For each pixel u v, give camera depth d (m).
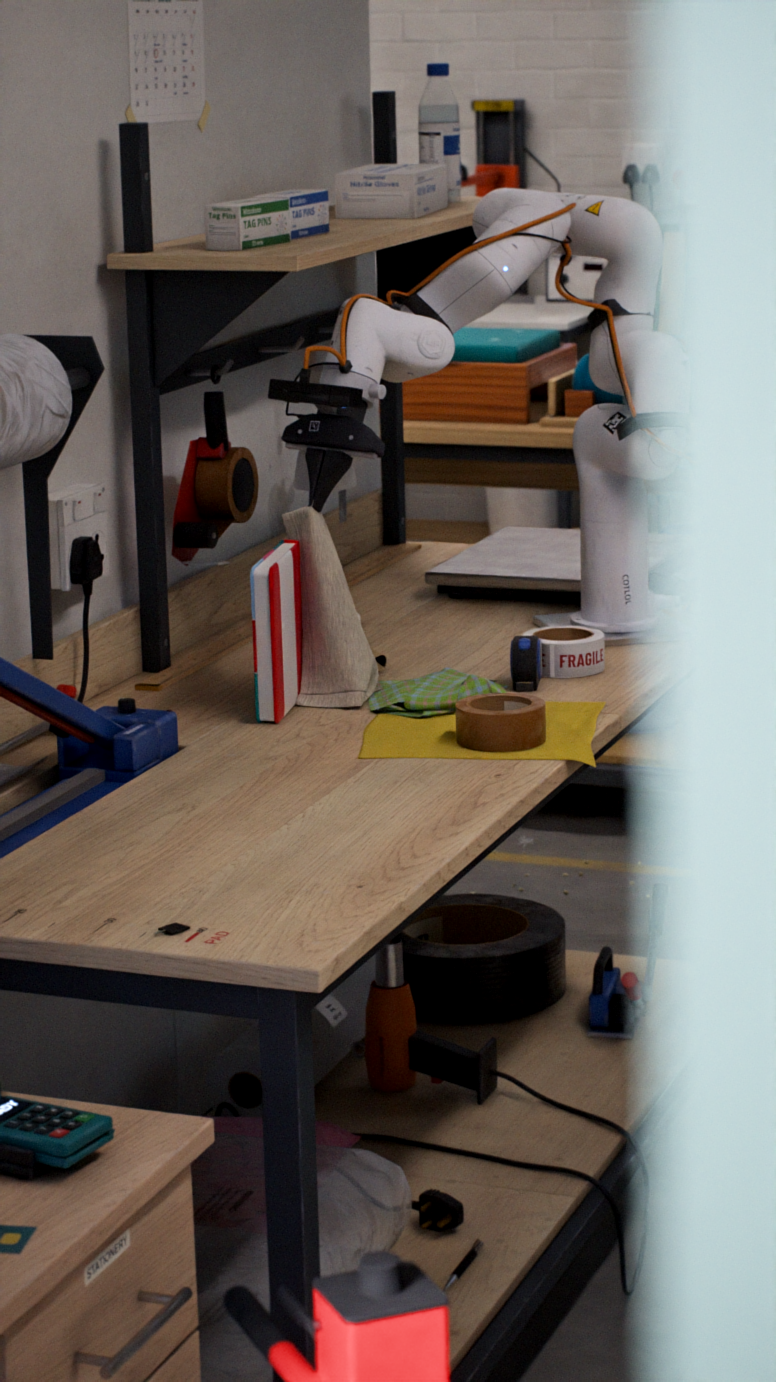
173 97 3.961
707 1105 0.264
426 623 4.155
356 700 3.675
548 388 5.927
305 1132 2.794
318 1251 2.847
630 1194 4.307
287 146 4.347
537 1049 4.334
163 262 3.737
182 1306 2.693
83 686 3.680
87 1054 3.904
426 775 3.369
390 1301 1.760
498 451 5.950
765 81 0.239
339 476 3.711
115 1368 2.459
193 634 4.055
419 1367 1.764
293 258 3.671
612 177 8.325
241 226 3.748
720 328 0.247
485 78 8.390
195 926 2.852
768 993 0.258
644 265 3.919
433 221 4.136
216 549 4.198
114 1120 2.704
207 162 4.082
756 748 0.253
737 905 0.258
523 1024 4.439
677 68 0.244
